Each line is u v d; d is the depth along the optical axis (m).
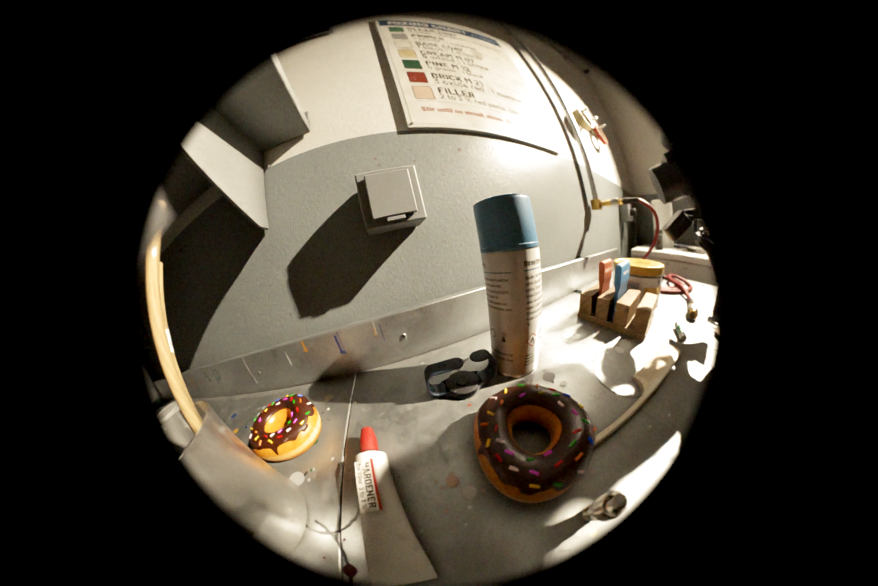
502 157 0.256
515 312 0.152
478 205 0.140
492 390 0.171
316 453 0.115
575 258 0.372
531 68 0.175
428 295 0.289
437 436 0.132
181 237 0.112
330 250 0.232
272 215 0.188
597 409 0.094
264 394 0.210
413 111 0.189
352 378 0.245
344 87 0.142
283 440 0.098
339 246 0.234
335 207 0.217
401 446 0.126
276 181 0.173
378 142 0.202
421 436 0.135
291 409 0.136
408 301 0.282
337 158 0.194
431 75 0.162
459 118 0.209
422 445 0.125
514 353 0.167
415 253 0.266
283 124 0.114
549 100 0.228
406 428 0.146
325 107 0.151
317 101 0.140
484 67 0.165
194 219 0.120
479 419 0.111
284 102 0.078
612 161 0.359
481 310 0.288
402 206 0.194
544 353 0.199
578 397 0.117
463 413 0.152
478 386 0.175
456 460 0.104
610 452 0.053
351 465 0.106
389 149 0.210
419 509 0.067
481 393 0.171
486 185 0.265
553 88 0.192
